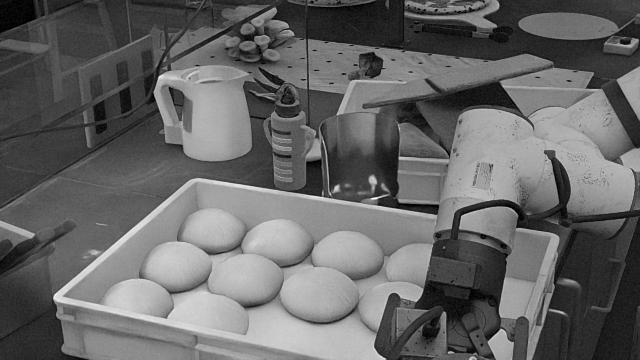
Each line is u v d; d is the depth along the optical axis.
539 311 1.255
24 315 1.353
